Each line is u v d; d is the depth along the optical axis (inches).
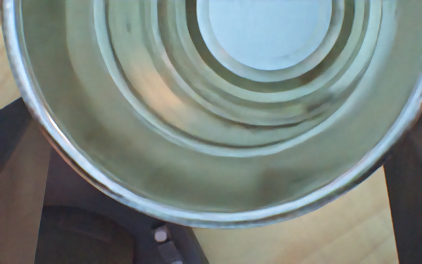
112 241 13.33
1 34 13.23
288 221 14.87
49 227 13.01
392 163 4.88
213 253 15.08
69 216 13.47
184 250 14.33
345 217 14.89
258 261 15.19
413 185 4.37
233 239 14.97
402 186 4.63
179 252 14.15
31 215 4.70
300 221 14.88
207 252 15.06
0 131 4.56
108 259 12.72
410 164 4.43
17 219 4.36
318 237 15.03
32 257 4.72
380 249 15.20
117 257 13.00
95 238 13.07
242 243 15.02
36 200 4.83
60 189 13.74
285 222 14.87
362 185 14.63
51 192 13.76
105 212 13.96
